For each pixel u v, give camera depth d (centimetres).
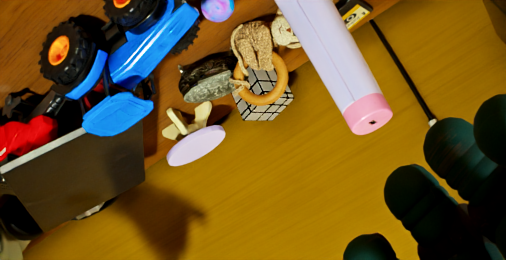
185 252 79.3
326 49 28.1
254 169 76.6
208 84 61.0
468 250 10.3
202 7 51.9
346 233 67.8
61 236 93.6
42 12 45.5
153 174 85.6
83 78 46.6
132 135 58.8
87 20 49.2
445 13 67.4
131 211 86.3
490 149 7.8
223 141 80.3
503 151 7.6
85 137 52.2
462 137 9.7
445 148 9.8
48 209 61.7
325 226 69.4
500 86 61.9
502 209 9.1
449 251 10.7
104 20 50.3
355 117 26.7
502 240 8.9
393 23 70.9
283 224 72.4
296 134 74.5
